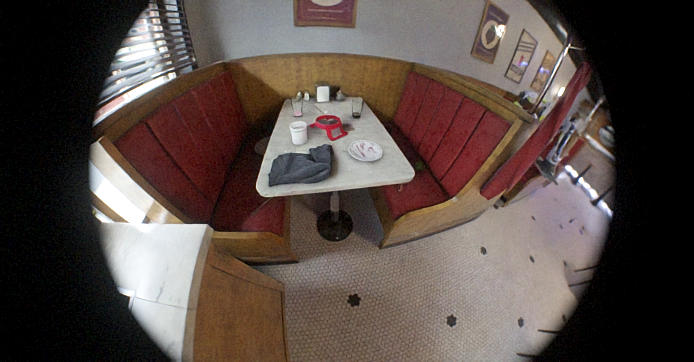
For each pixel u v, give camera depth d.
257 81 1.072
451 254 1.102
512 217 1.383
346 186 0.600
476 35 1.069
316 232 1.189
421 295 0.880
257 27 0.810
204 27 0.672
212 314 0.228
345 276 0.966
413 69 1.268
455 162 0.884
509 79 1.445
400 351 0.620
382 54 1.151
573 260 0.875
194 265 0.206
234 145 1.019
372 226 1.271
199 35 0.661
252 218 0.735
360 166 0.681
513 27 0.977
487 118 0.647
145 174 0.328
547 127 0.395
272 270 0.929
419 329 0.714
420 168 1.078
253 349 0.308
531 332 0.533
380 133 0.906
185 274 0.188
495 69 1.353
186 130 0.555
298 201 1.383
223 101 0.875
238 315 0.319
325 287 0.899
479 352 0.544
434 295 0.875
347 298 0.859
